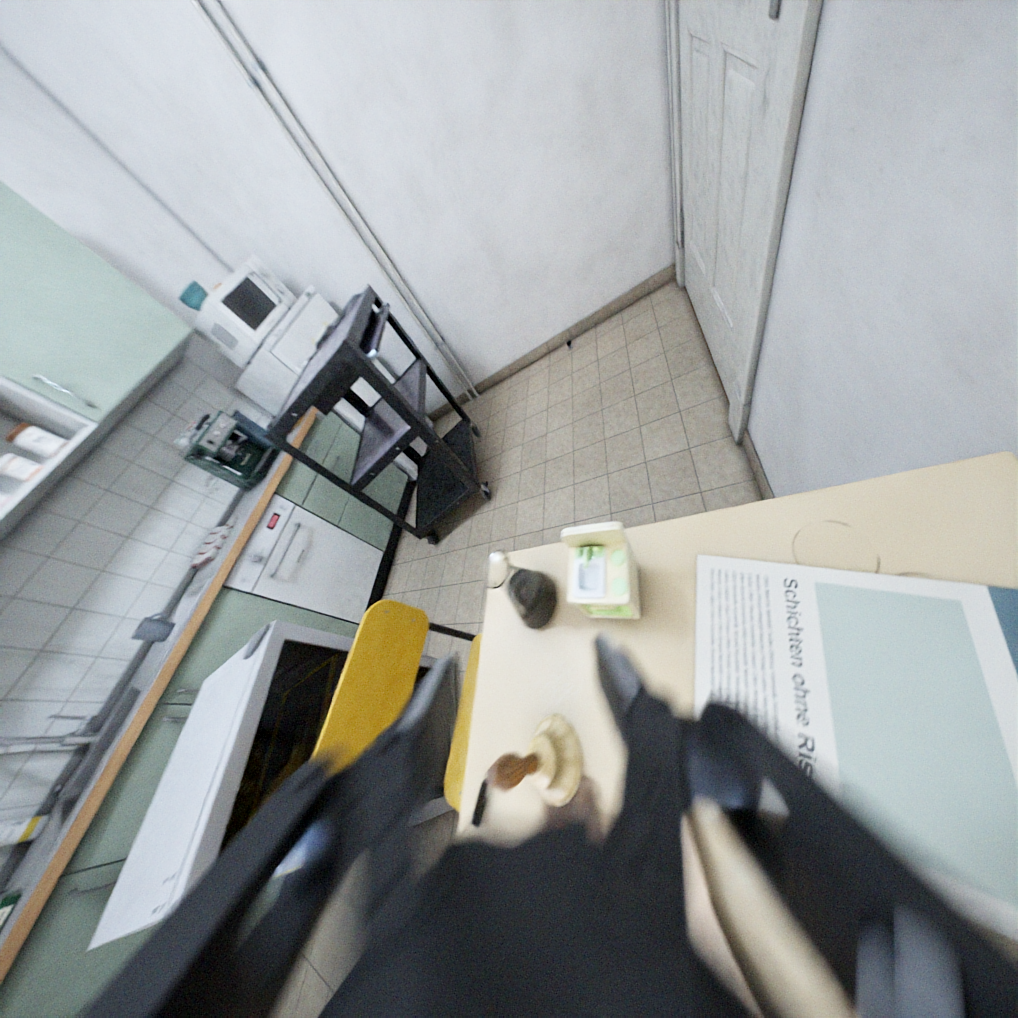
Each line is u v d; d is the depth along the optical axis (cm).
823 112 46.4
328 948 118.6
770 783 5.4
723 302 111.0
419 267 181.8
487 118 132.3
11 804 106.0
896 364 41.2
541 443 178.1
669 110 126.0
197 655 118.7
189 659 116.6
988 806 20.2
